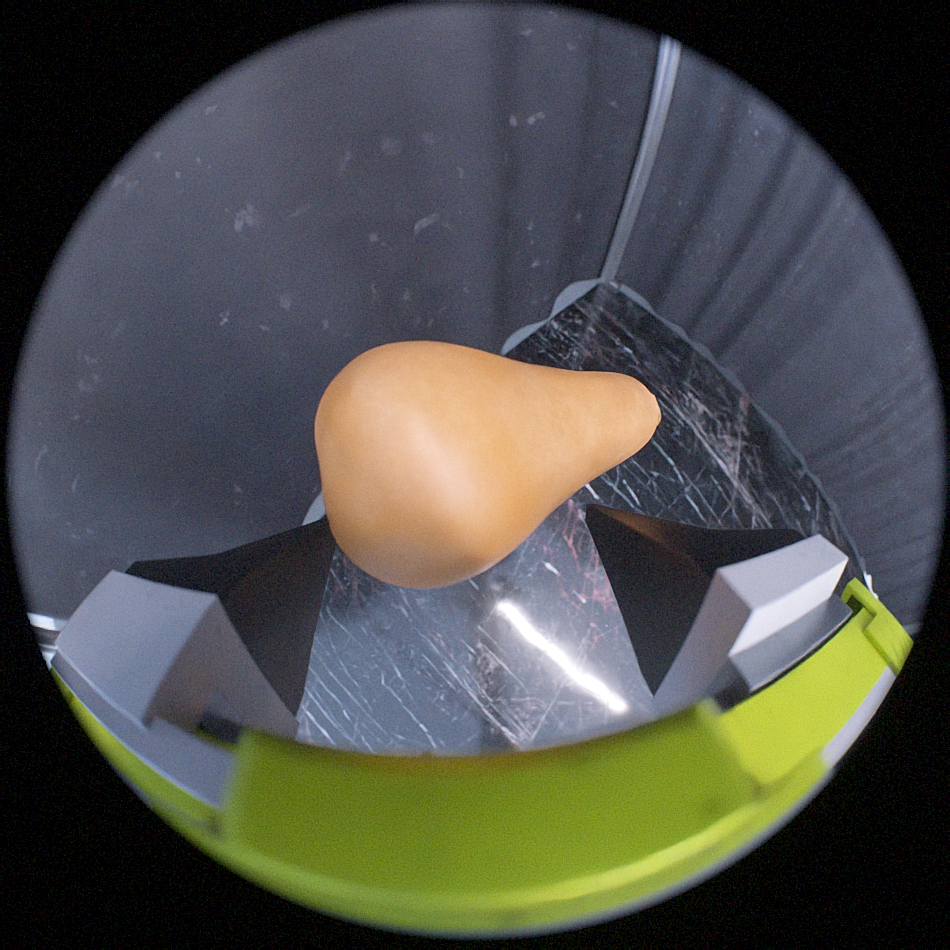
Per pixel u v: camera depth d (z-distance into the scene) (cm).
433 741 32.8
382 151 14.8
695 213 32.9
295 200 13.2
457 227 25.5
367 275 22.5
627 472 43.9
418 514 6.4
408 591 39.3
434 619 38.2
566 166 25.6
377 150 14.5
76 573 12.6
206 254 12.3
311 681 35.0
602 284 56.1
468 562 7.2
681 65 10.3
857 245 12.5
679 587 5.5
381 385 6.5
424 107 13.1
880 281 11.9
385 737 32.8
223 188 9.4
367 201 17.4
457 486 6.5
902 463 20.4
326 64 6.0
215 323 16.7
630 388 10.4
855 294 17.8
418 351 7.2
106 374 10.8
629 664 35.6
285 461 33.5
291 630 6.3
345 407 6.6
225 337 18.1
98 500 12.8
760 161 16.9
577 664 36.0
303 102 7.8
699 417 46.8
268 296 17.9
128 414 13.8
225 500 26.8
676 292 46.9
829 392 32.4
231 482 27.0
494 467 6.8
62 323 5.5
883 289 12.1
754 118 11.0
